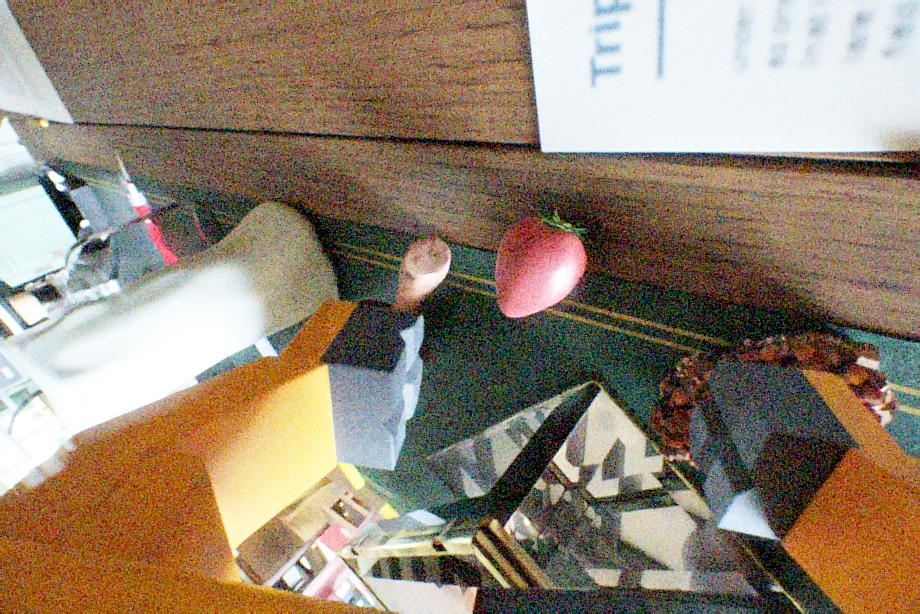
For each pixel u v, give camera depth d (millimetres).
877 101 79
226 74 195
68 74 305
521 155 129
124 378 166
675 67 95
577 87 109
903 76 76
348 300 232
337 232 205
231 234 206
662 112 101
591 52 103
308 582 3461
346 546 219
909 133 79
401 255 185
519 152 129
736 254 107
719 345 121
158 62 224
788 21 81
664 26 92
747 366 65
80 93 310
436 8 121
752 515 61
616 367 147
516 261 118
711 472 66
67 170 433
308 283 210
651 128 104
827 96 83
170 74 223
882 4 73
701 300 118
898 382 100
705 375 116
